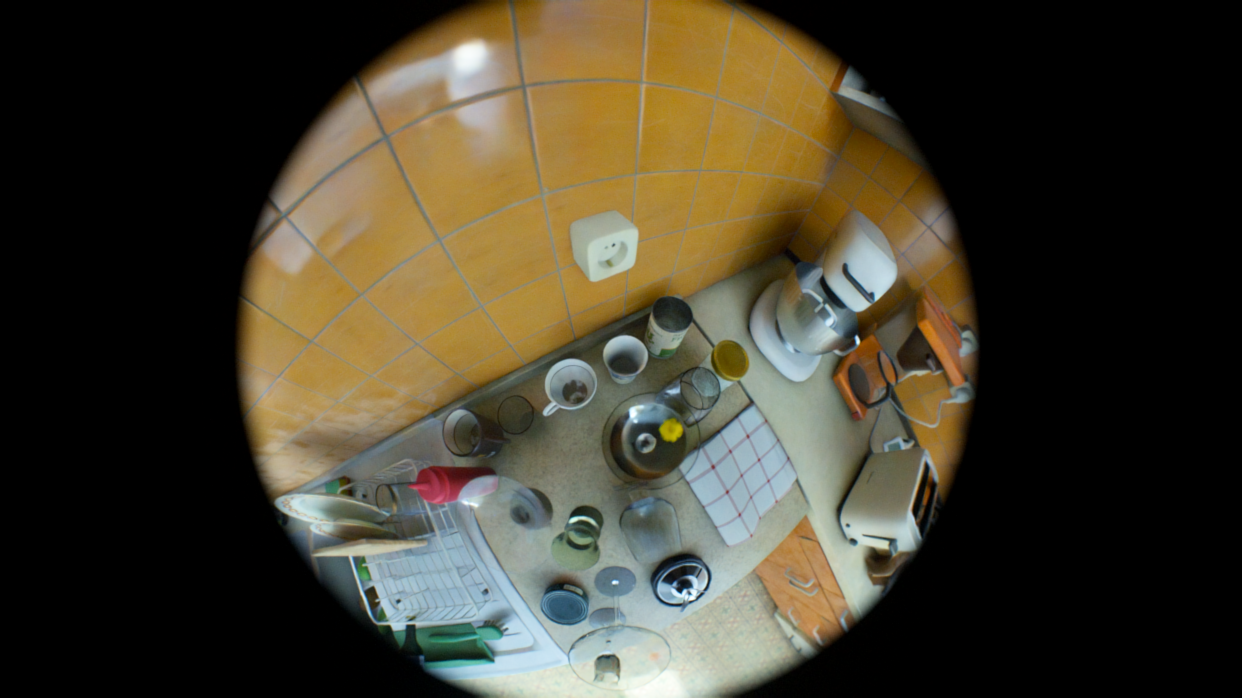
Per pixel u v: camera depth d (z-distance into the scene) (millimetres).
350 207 77
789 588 397
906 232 204
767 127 177
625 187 214
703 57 87
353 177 64
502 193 157
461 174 122
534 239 219
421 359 252
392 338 195
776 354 423
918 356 176
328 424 187
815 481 309
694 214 300
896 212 207
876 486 205
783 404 402
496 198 158
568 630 193
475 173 128
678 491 336
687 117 151
